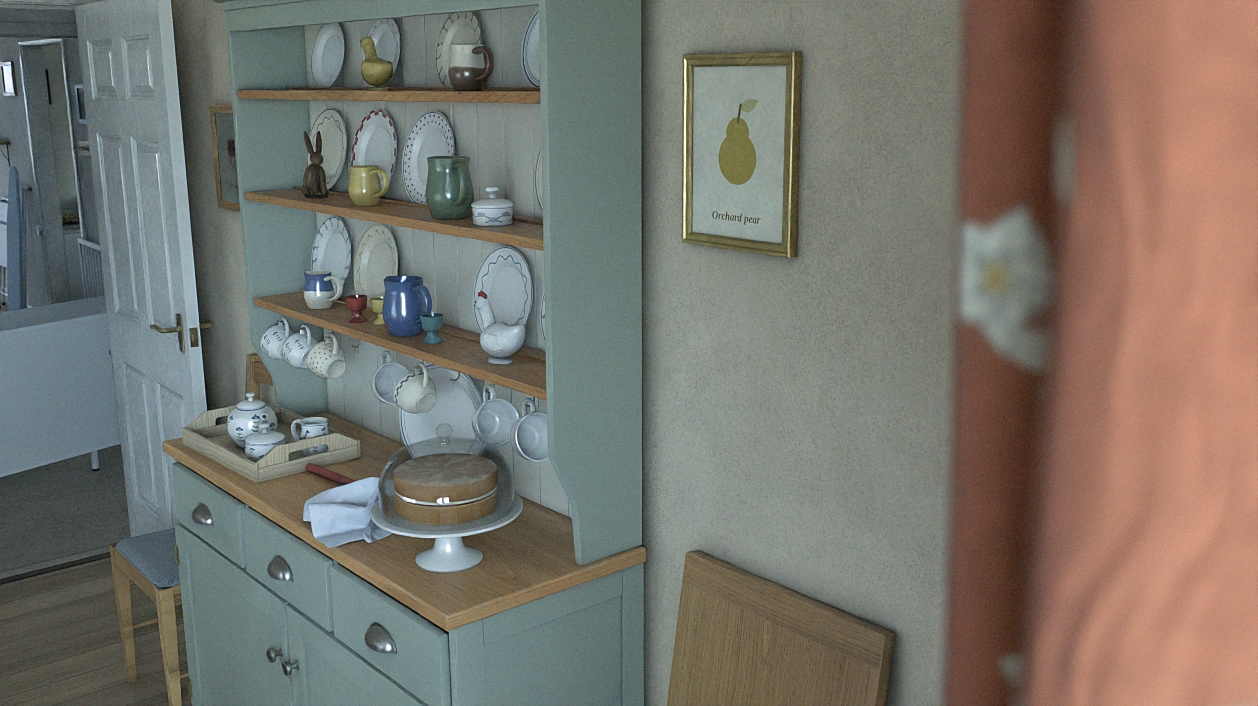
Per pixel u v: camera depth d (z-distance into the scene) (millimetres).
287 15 2615
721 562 2114
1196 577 155
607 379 2142
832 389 1873
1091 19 154
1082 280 160
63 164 10499
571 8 1950
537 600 2116
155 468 4062
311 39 2960
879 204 1749
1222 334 149
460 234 2227
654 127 2096
